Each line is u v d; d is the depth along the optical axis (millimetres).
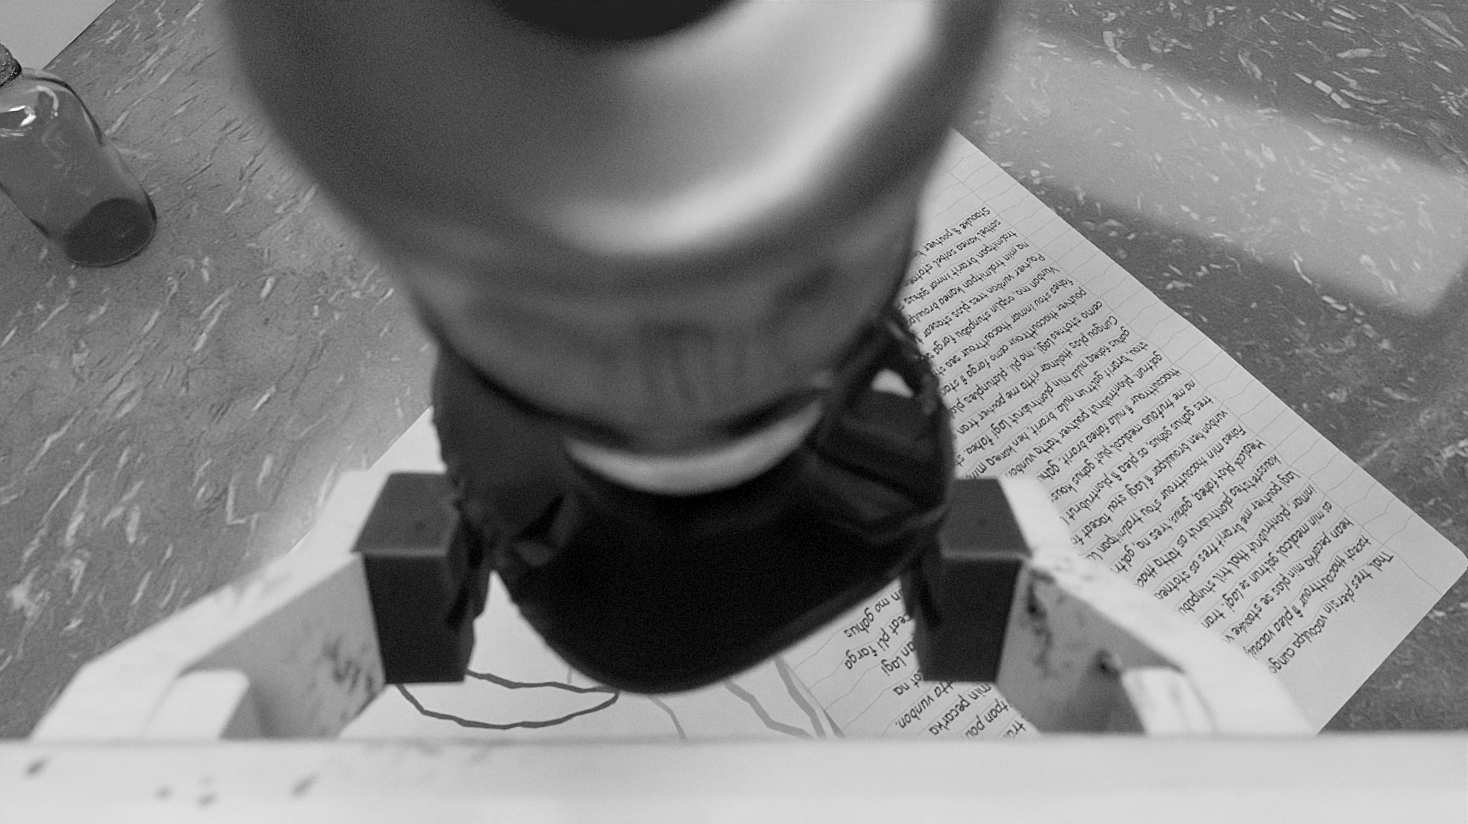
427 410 376
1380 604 350
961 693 327
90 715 79
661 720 321
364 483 110
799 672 328
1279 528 363
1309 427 386
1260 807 66
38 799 63
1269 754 71
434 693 322
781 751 69
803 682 327
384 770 66
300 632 94
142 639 86
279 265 408
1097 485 368
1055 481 368
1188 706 84
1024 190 443
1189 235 434
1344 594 351
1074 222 436
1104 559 353
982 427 378
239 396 377
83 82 457
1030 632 104
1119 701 87
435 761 67
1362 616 347
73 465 360
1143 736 73
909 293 411
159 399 375
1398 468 379
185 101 453
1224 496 368
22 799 63
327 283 405
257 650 90
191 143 441
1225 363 398
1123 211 440
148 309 395
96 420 369
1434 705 333
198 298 399
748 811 64
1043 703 105
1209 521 363
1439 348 408
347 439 369
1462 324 415
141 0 487
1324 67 493
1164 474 372
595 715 321
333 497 107
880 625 338
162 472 360
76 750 67
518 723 318
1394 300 420
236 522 351
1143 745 71
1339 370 401
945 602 106
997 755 70
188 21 480
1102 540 357
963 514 109
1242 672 88
